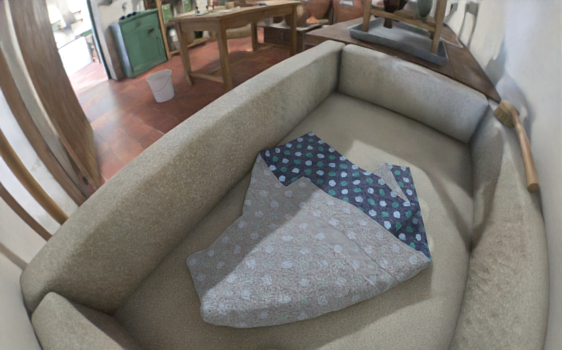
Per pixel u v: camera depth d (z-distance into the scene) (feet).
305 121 1.663
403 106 1.672
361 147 1.464
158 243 0.846
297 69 1.291
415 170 1.316
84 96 8.222
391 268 0.827
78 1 13.194
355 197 1.113
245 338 0.714
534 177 0.571
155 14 7.858
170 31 9.453
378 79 1.655
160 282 0.853
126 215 0.657
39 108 3.682
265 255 0.864
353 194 1.136
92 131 5.619
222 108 0.987
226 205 1.159
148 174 0.716
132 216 0.682
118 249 0.658
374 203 1.093
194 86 7.403
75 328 0.347
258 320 0.697
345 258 0.836
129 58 7.965
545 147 0.619
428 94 1.470
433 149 1.461
